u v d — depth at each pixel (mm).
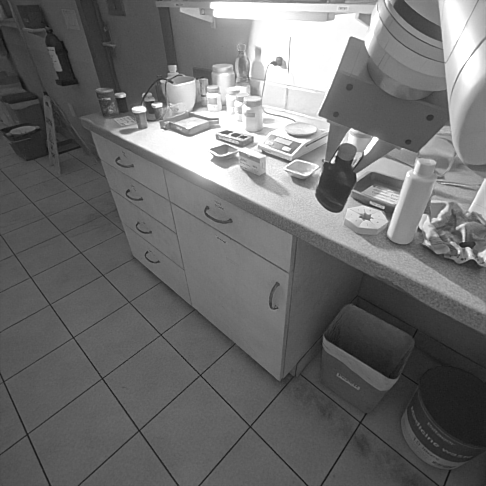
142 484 1061
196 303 1447
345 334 1320
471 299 515
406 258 595
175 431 1187
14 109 3221
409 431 1104
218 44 1418
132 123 1226
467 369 1300
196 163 937
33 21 2453
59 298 1713
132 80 2238
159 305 1662
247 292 1052
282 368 1167
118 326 1563
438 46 224
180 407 1255
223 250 1030
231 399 1275
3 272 1881
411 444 1109
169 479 1071
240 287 1070
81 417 1232
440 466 1059
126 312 1630
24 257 1984
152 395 1294
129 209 1477
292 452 1126
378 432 1170
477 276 555
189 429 1191
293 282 880
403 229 601
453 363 1335
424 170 532
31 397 1297
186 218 1108
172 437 1171
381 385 1034
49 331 1548
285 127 1009
